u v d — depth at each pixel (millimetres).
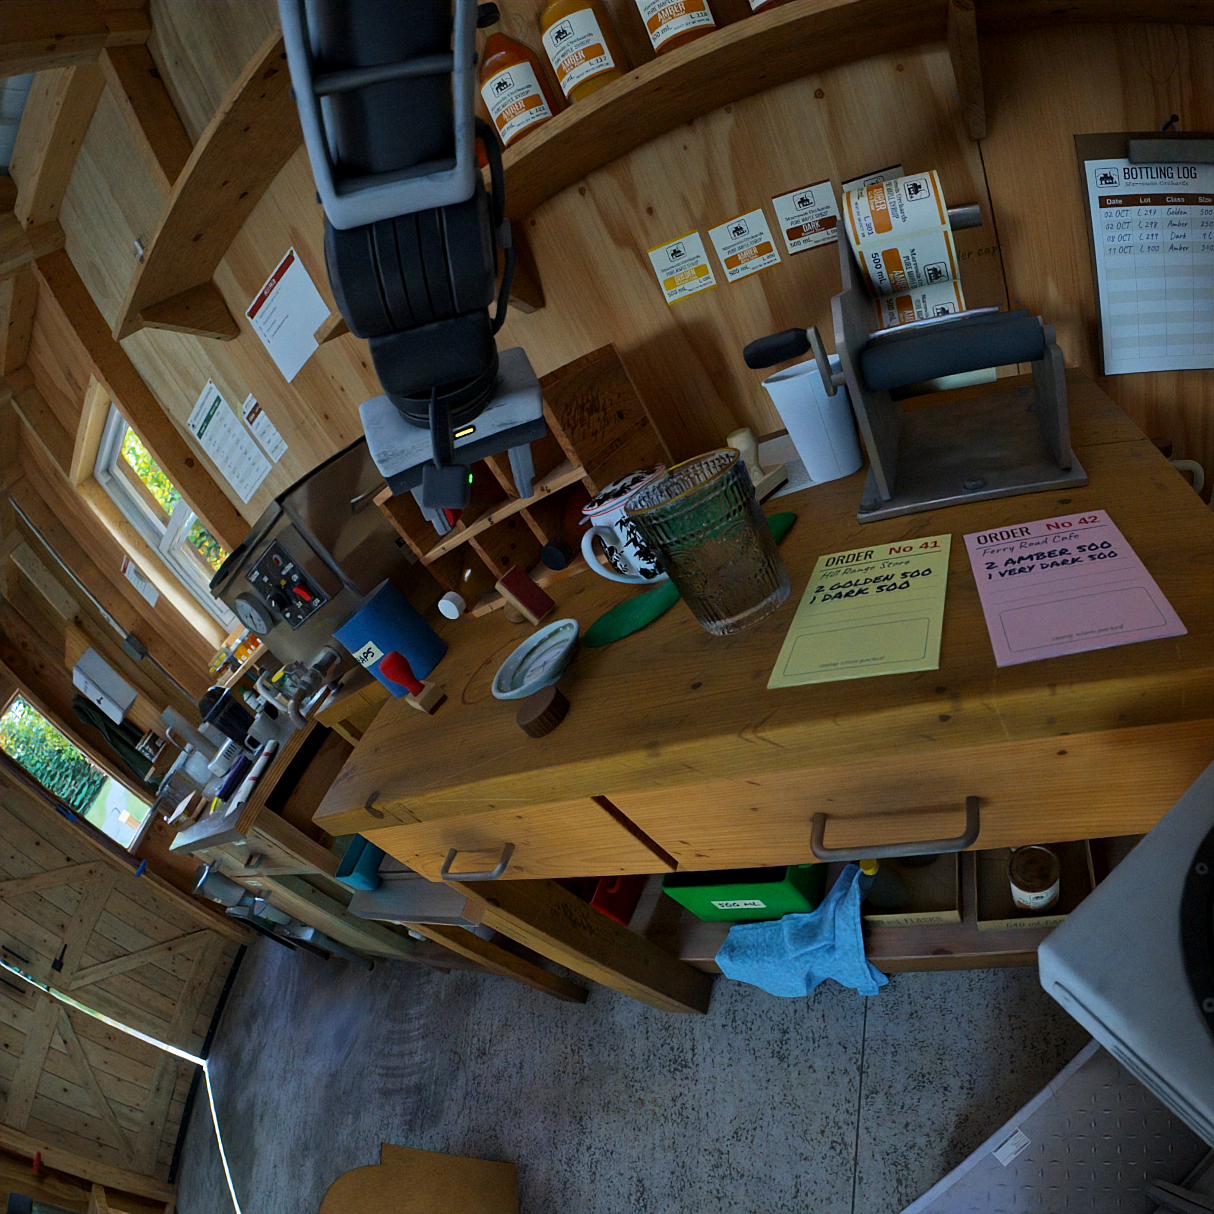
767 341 325
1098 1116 724
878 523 412
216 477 613
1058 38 263
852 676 299
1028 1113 754
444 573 539
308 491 419
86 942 895
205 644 1021
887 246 348
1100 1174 672
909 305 401
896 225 333
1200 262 452
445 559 538
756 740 299
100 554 602
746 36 203
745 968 1060
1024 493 387
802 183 422
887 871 1083
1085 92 314
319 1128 1119
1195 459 689
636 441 526
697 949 1082
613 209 419
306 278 346
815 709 292
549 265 462
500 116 235
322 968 1586
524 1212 913
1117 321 534
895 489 428
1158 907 181
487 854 478
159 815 1426
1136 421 656
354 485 486
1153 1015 160
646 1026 1157
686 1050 1102
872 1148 906
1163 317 519
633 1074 1089
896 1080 976
